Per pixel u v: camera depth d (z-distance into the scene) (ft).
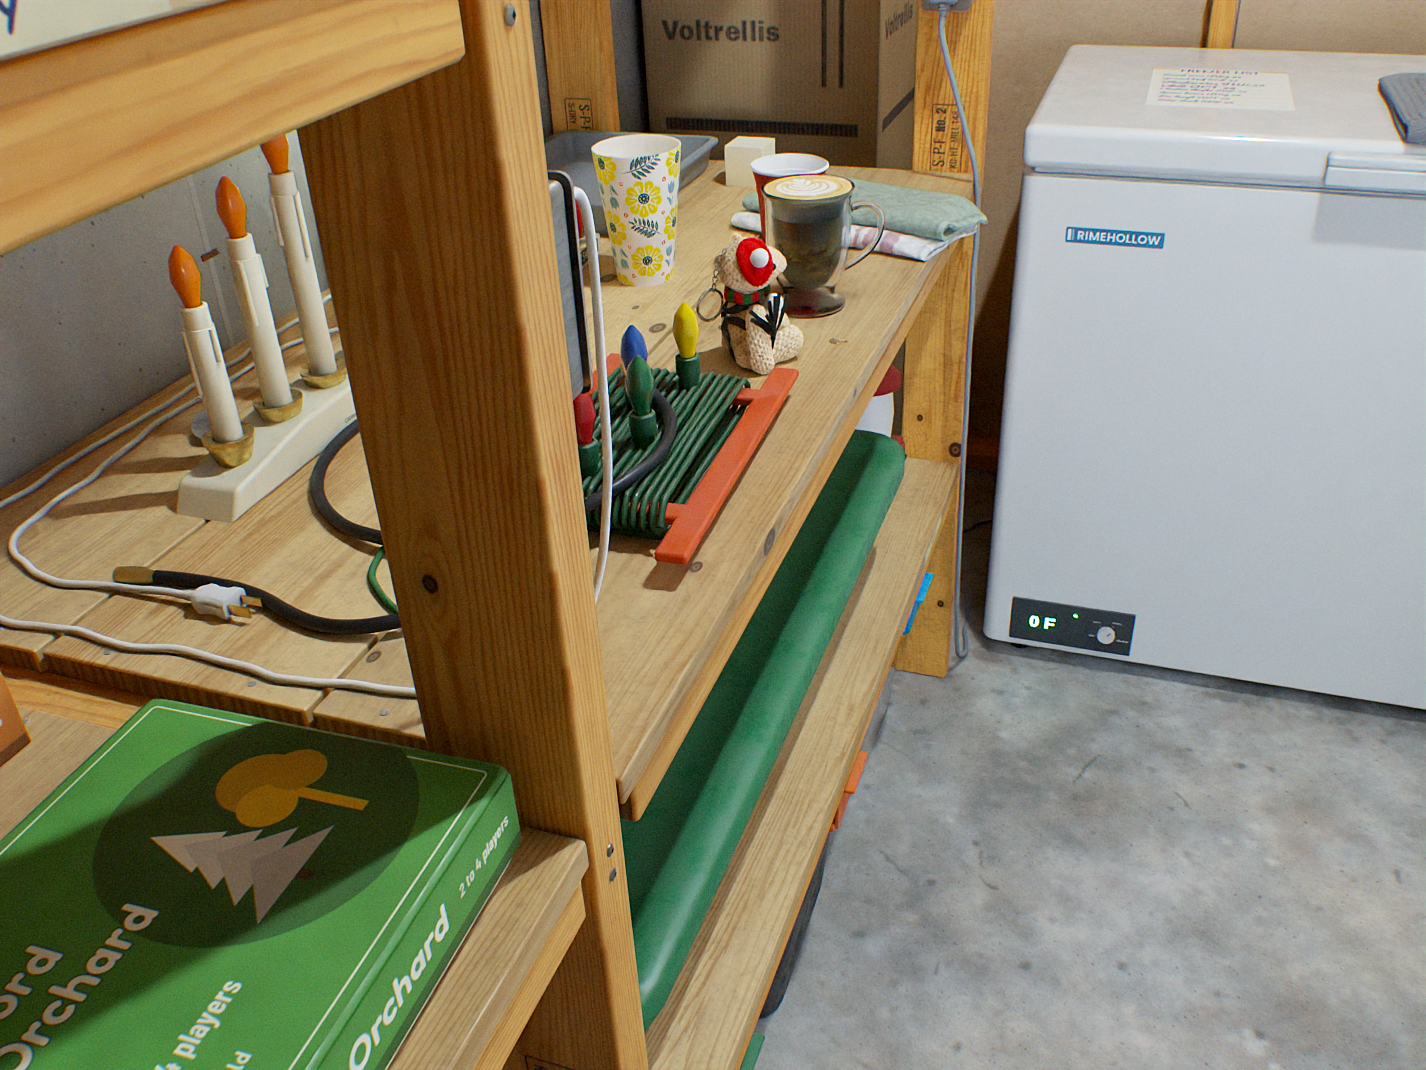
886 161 6.570
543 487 1.717
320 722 2.370
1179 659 6.403
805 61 6.210
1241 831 5.600
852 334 3.798
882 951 5.133
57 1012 1.564
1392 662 6.008
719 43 6.306
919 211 4.390
